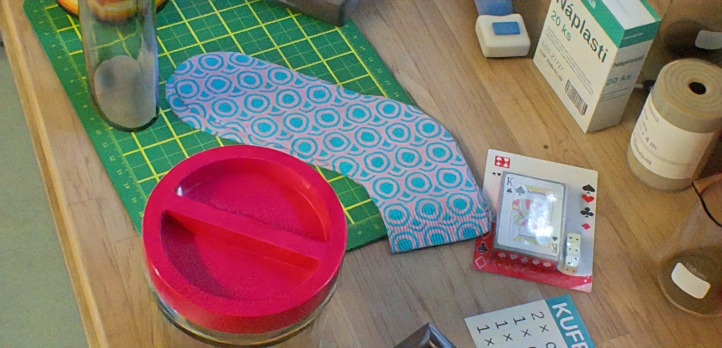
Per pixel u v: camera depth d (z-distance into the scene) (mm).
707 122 766
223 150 650
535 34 910
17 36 843
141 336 701
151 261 602
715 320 759
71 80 817
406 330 726
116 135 791
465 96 858
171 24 864
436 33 897
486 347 723
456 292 748
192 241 628
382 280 747
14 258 1758
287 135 803
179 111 808
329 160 794
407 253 763
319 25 882
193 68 832
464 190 791
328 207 638
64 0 835
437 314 736
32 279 1738
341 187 786
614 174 828
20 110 1940
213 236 629
